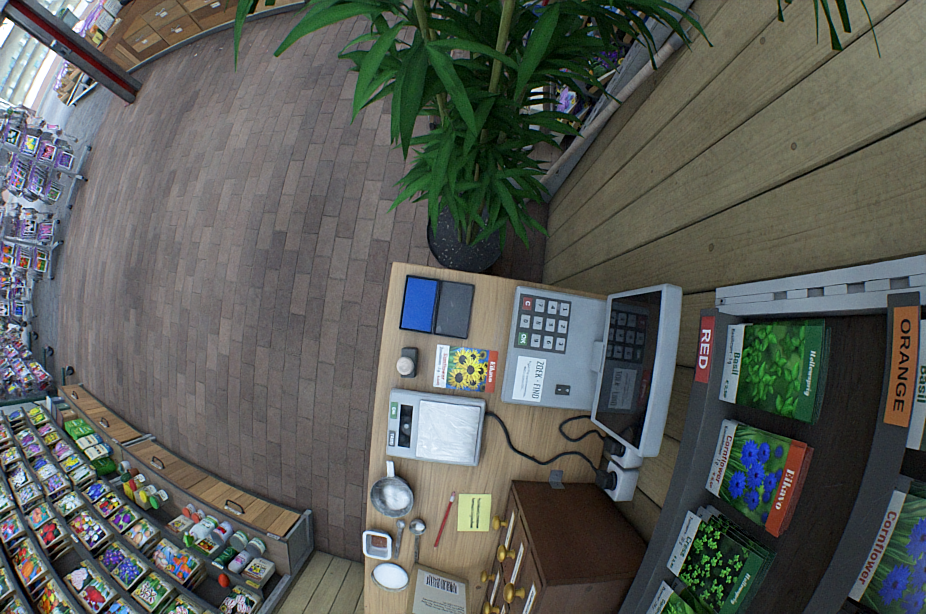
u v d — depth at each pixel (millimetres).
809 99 158
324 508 1532
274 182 1593
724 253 363
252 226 1585
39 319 1572
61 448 837
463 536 647
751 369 243
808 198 196
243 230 1584
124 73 1351
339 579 1324
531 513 511
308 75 1620
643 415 372
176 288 1574
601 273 848
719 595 179
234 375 1555
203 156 1605
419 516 649
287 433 1544
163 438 1539
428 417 620
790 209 228
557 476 650
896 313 59
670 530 262
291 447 1541
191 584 803
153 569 670
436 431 619
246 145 1607
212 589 865
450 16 295
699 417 272
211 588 868
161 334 1563
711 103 359
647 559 280
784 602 107
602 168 879
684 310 460
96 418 1258
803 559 113
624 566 344
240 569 1052
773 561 149
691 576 230
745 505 206
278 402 1550
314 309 1567
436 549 645
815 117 158
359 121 1603
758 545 169
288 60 1628
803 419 164
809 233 200
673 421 441
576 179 1143
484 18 322
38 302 1580
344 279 1573
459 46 232
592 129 800
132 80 1497
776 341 213
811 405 158
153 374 1557
